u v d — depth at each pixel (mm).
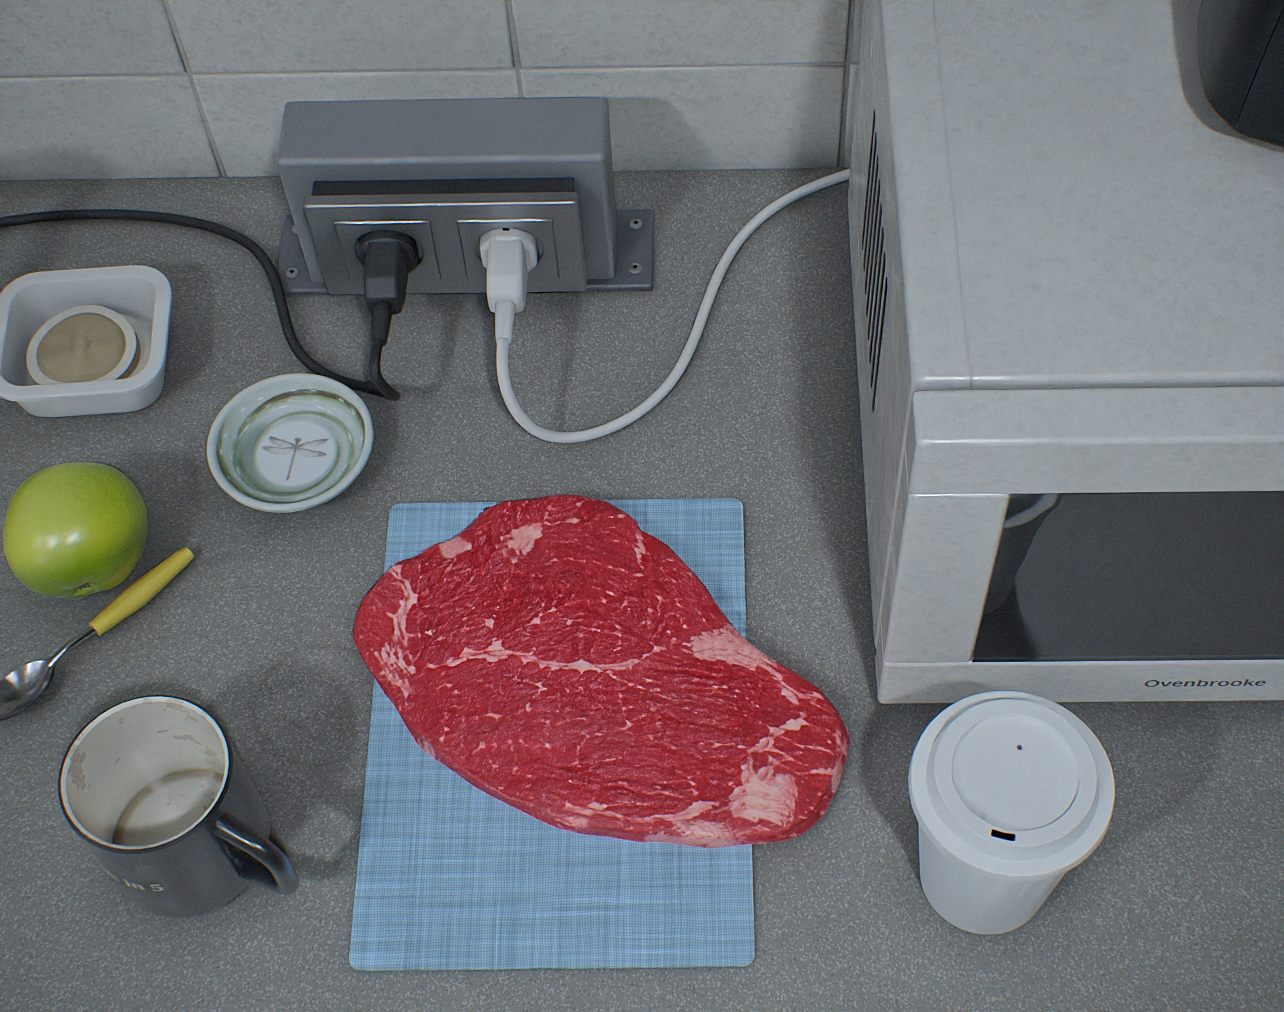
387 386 1091
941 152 888
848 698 1037
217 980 962
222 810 919
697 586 1055
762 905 975
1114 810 998
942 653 967
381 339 1092
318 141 1106
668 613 1046
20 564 1032
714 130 1226
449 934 969
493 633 1040
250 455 1121
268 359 1170
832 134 1229
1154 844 988
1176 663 976
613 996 952
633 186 1237
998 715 886
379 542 1098
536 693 1019
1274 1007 941
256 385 1130
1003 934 964
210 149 1243
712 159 1249
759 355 1162
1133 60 917
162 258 1215
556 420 1140
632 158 1249
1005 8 938
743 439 1129
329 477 1110
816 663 1049
